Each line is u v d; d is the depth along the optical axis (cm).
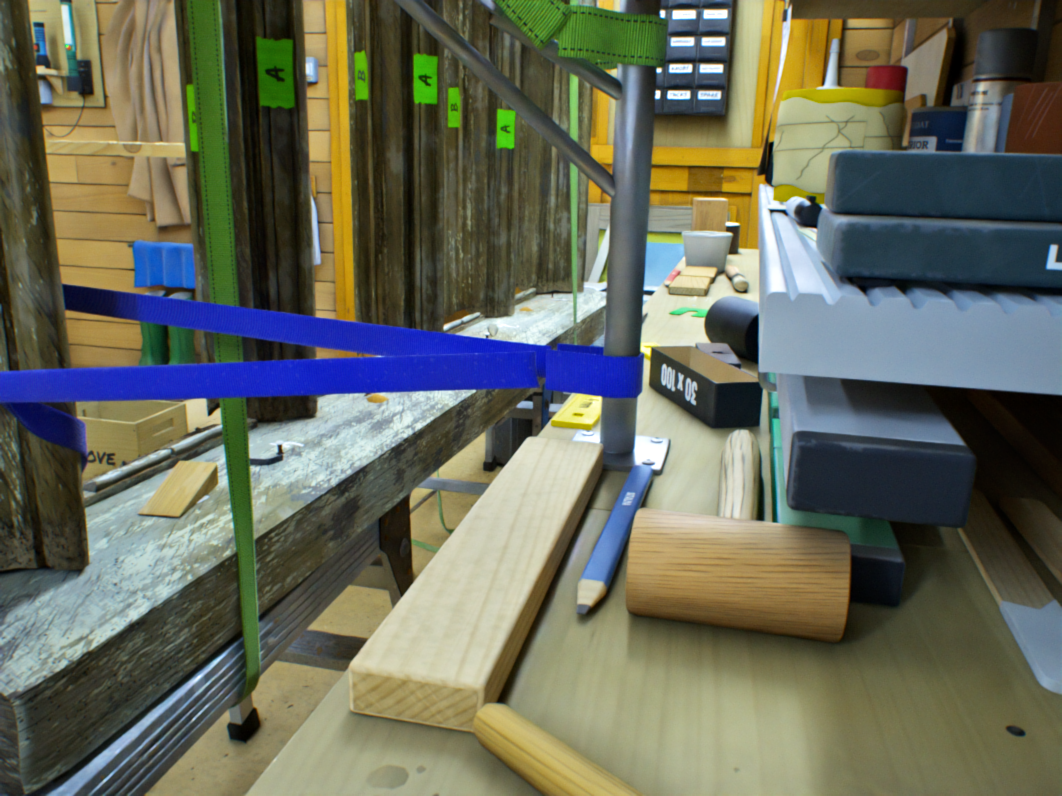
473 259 183.5
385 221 144.0
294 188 105.8
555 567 37.8
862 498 28.6
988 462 54.3
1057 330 26.0
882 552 36.1
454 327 169.5
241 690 84.0
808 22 283.2
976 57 106.6
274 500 90.7
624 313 50.7
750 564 32.1
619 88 47.7
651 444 54.8
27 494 68.2
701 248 143.2
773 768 26.3
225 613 80.6
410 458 117.5
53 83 349.1
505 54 174.9
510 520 39.2
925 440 29.2
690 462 52.9
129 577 72.6
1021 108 80.8
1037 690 30.6
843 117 90.2
